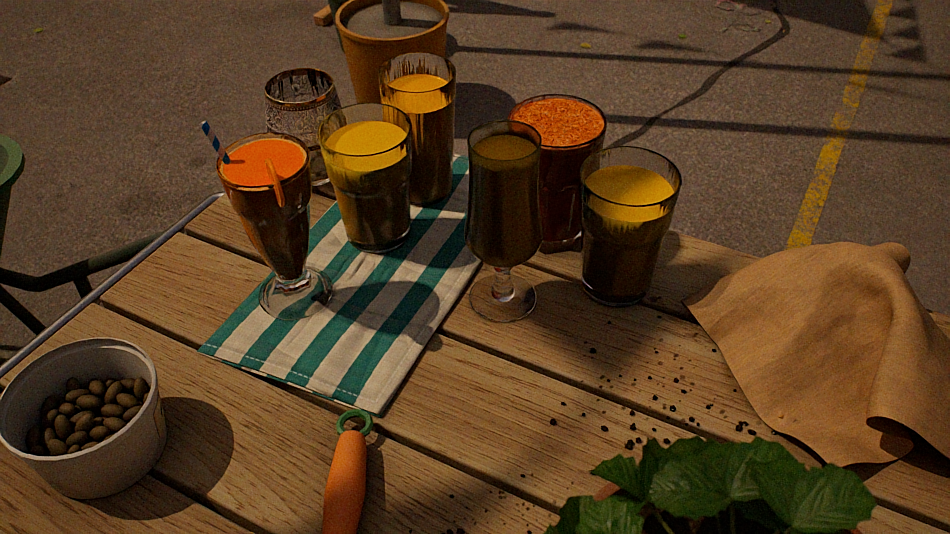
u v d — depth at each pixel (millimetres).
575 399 620
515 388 629
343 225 772
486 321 681
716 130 2242
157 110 2366
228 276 728
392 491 564
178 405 621
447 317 685
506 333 671
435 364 648
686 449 378
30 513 555
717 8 2796
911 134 2215
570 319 681
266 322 681
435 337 670
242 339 666
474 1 2862
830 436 582
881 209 1978
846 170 2098
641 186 645
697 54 2558
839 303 613
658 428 599
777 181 2067
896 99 2348
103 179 2121
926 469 568
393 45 2073
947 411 555
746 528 396
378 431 613
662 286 709
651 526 398
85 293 1285
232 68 2540
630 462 374
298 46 2639
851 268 611
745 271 664
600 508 320
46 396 586
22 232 1966
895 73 2458
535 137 599
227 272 731
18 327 1732
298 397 626
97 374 604
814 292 616
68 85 2484
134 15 2832
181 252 753
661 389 625
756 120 2276
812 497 321
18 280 1320
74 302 1785
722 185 2058
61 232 1964
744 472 347
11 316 1757
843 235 1909
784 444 586
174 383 637
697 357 648
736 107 2327
